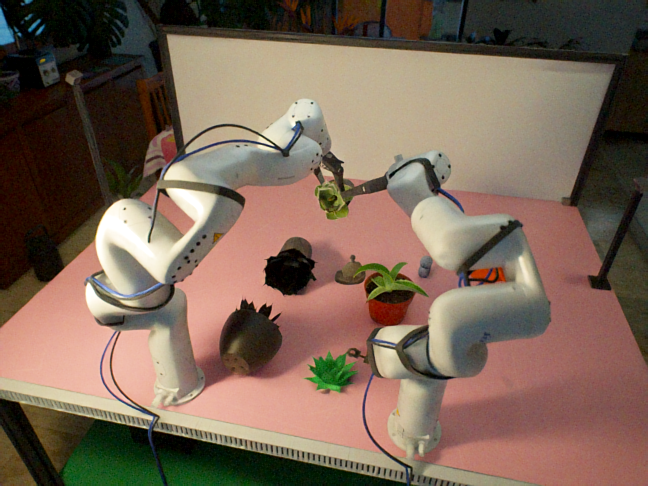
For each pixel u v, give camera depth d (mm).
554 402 1199
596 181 4139
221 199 786
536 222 1898
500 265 739
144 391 1204
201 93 2098
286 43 1905
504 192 2065
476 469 1051
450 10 5890
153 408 1167
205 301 1483
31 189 2976
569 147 1904
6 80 2949
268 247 1725
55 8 3201
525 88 1817
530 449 1092
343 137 2076
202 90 2089
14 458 1981
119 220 797
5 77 2934
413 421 1041
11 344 1324
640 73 4524
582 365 1299
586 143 1883
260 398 1193
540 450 1091
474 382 1245
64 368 1259
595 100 1790
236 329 1187
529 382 1249
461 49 1766
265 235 1788
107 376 1240
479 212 1953
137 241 785
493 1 4310
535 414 1169
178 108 2158
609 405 1194
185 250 774
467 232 715
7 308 2712
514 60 1771
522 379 1256
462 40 4537
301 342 1350
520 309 669
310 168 982
